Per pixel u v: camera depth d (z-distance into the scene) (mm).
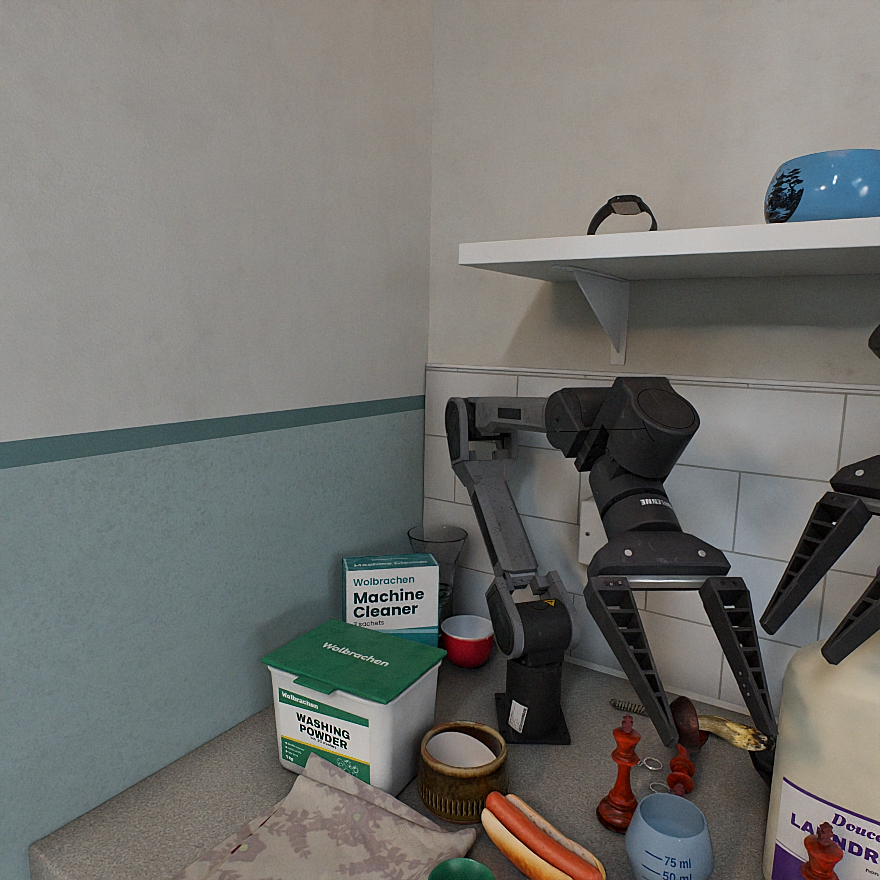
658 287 833
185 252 661
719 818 640
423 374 1029
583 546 882
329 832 607
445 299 1005
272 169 742
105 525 620
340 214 840
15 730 570
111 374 610
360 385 906
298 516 832
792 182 573
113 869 564
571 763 720
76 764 619
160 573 675
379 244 909
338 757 654
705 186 789
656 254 598
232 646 764
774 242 545
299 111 766
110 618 634
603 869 536
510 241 675
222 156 686
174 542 685
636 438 536
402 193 940
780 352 766
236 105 693
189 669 717
